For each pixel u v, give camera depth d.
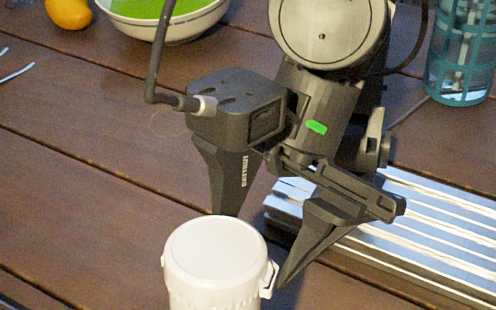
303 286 0.667
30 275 0.704
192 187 0.778
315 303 0.651
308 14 0.306
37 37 1.037
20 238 0.742
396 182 0.715
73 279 0.695
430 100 0.856
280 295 0.661
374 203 0.366
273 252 0.700
